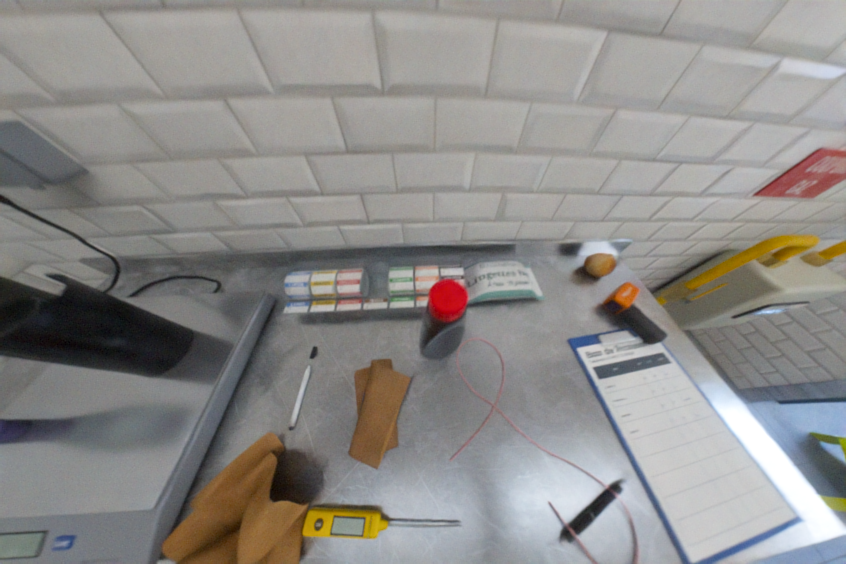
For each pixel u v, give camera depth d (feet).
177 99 0.769
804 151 1.149
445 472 0.894
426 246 1.575
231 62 0.704
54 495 0.684
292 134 0.924
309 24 0.651
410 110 0.892
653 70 0.813
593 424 1.023
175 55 0.670
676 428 1.001
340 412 1.026
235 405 1.018
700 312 2.185
